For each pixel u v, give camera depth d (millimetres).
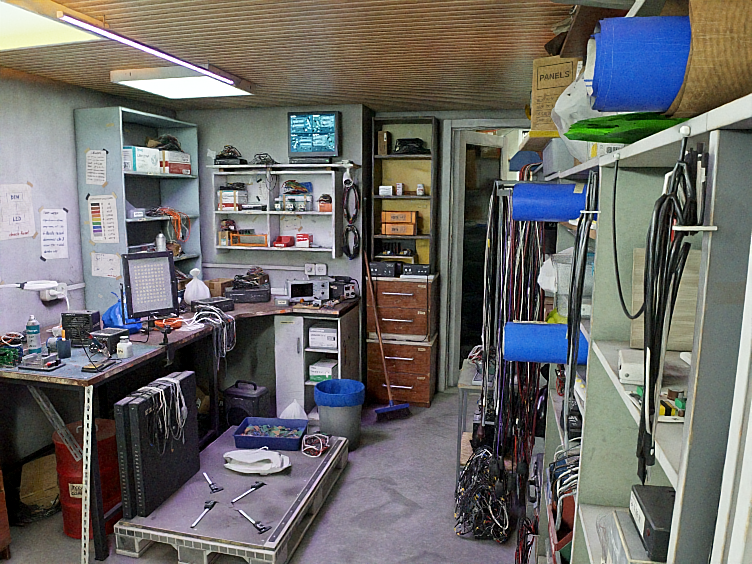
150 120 3849
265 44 2557
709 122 492
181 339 3028
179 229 4034
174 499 2739
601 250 1103
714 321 506
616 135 869
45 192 3242
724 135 482
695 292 1031
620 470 1156
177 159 4050
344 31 2350
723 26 474
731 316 502
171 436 2758
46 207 3255
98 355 2686
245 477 2975
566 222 1671
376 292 4374
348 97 3931
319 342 3989
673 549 546
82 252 3554
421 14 2116
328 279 4444
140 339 3008
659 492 648
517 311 1925
